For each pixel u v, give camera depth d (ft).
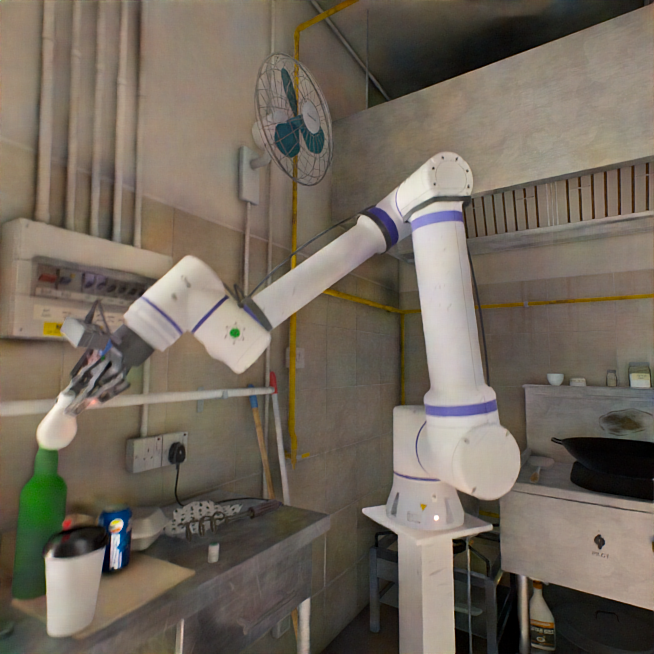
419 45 7.701
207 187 4.836
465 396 2.993
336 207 6.685
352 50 7.755
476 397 2.987
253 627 2.904
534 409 7.639
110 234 3.833
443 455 3.044
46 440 2.361
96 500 3.648
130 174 4.044
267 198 5.716
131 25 4.131
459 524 3.532
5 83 3.237
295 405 6.034
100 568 2.347
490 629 5.931
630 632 5.649
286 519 3.846
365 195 6.421
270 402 5.581
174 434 4.173
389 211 3.503
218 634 2.834
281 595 3.300
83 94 3.713
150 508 3.460
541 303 7.681
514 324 8.075
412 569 3.618
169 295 2.546
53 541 2.249
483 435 2.953
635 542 4.743
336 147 6.770
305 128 4.773
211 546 3.028
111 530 2.836
